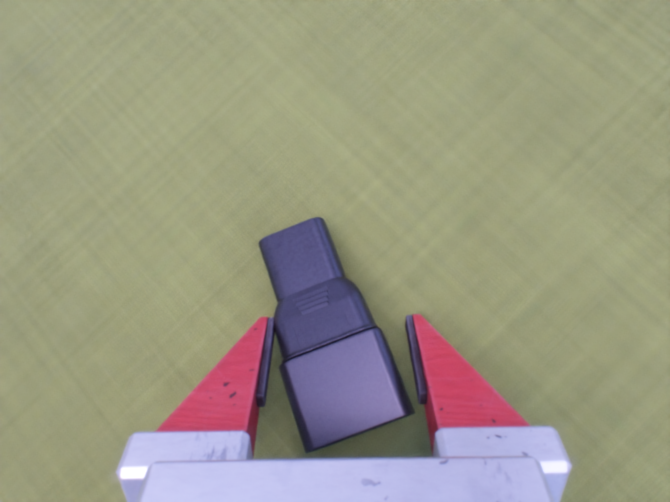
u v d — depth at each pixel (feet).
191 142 0.665
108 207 0.663
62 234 0.664
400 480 0.328
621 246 0.570
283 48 0.674
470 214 0.599
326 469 0.335
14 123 0.706
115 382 0.617
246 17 0.690
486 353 0.567
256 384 0.472
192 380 0.605
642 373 0.543
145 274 0.639
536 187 0.595
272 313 0.608
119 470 0.387
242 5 0.694
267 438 0.581
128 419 0.607
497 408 0.434
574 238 0.579
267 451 0.578
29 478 0.609
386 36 0.657
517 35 0.634
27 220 0.675
